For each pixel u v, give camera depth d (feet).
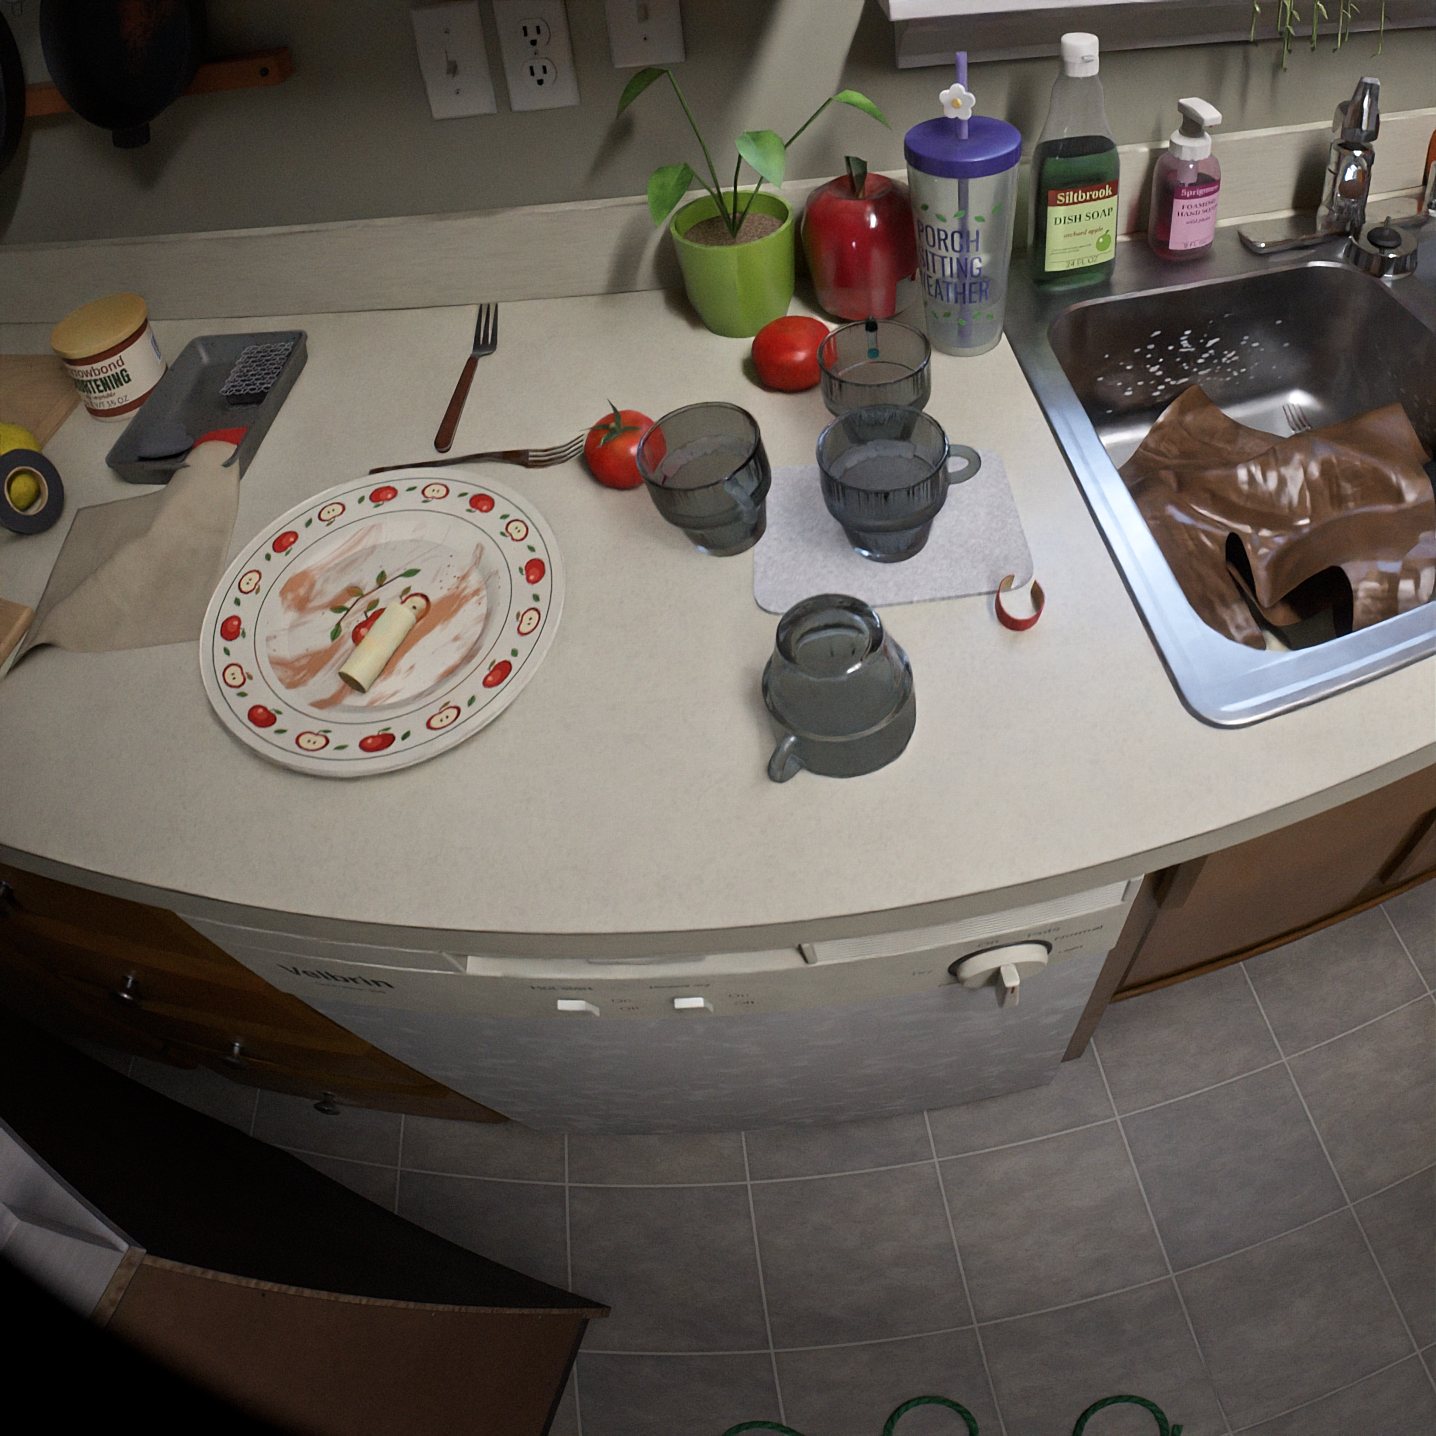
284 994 1.225
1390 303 2.723
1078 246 2.772
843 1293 1.484
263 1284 0.445
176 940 1.055
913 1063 1.682
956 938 1.260
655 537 1.901
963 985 1.409
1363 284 2.852
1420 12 3.122
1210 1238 1.601
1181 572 2.003
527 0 2.574
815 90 2.869
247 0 2.388
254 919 0.934
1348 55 3.218
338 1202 1.235
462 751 1.318
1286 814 1.244
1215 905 2.247
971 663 1.582
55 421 1.957
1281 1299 1.290
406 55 2.565
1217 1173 1.865
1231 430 2.948
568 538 1.880
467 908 1.022
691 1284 1.464
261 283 2.634
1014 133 2.431
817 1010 1.361
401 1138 1.801
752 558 1.852
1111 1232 1.689
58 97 2.217
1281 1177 1.792
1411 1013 2.348
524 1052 1.349
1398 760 1.267
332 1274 0.637
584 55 2.684
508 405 2.332
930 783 1.330
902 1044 1.570
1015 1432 0.910
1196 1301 1.354
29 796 0.924
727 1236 1.682
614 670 1.544
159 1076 1.627
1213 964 2.751
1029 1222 1.763
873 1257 1.635
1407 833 2.579
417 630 1.539
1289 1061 2.279
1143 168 3.120
